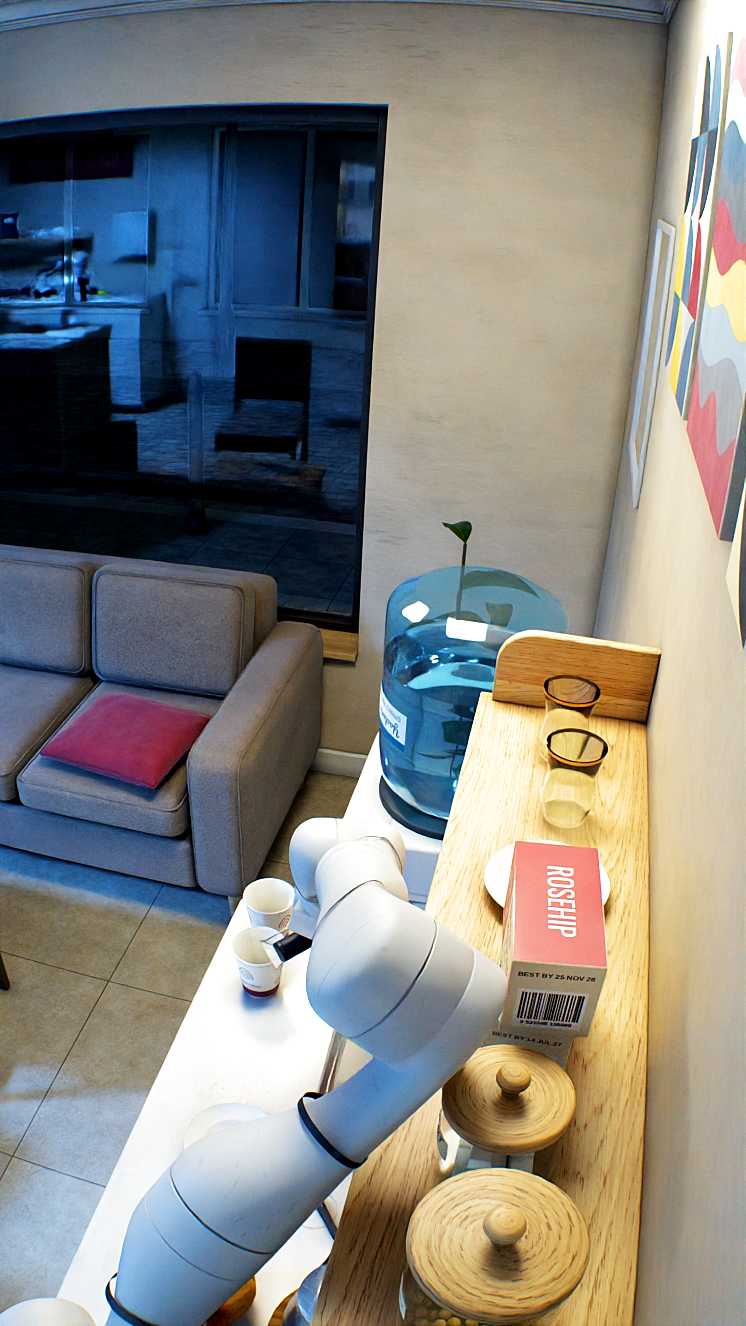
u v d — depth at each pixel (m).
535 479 2.705
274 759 2.595
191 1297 0.539
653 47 2.039
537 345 2.513
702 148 0.982
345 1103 0.580
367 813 1.563
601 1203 0.621
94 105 2.337
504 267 2.420
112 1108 2.093
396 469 2.764
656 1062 0.700
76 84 2.308
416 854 1.504
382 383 2.643
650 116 2.139
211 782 2.353
